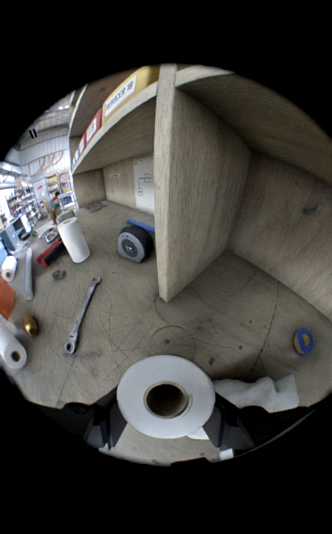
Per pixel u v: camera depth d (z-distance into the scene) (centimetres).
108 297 18.4
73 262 23.9
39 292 16.1
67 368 8.5
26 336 8.7
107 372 10.0
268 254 22.6
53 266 22.2
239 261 27.2
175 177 7.6
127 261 25.1
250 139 8.7
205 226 15.1
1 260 69.1
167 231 10.3
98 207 55.5
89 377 8.8
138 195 45.2
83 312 15.2
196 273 21.7
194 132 5.8
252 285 21.8
